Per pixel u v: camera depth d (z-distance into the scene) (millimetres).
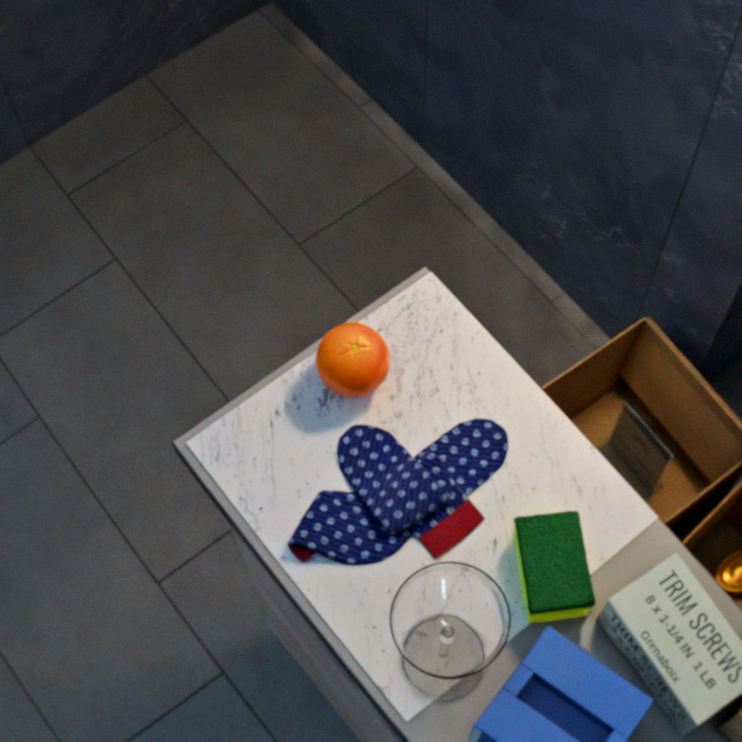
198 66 2590
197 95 2553
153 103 2546
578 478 1244
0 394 2241
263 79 2569
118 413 2221
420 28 2163
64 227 2407
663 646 1092
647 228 1927
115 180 2457
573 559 1160
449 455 1253
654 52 1624
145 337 2291
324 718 1966
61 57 2365
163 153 2485
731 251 1759
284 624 1713
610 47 1706
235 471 1253
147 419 2214
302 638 1613
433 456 1232
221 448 1265
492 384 1293
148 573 2082
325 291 2329
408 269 2349
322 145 2486
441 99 2270
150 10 2434
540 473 1247
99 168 2472
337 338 1238
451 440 1260
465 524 1219
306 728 1958
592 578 1197
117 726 1961
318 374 1302
